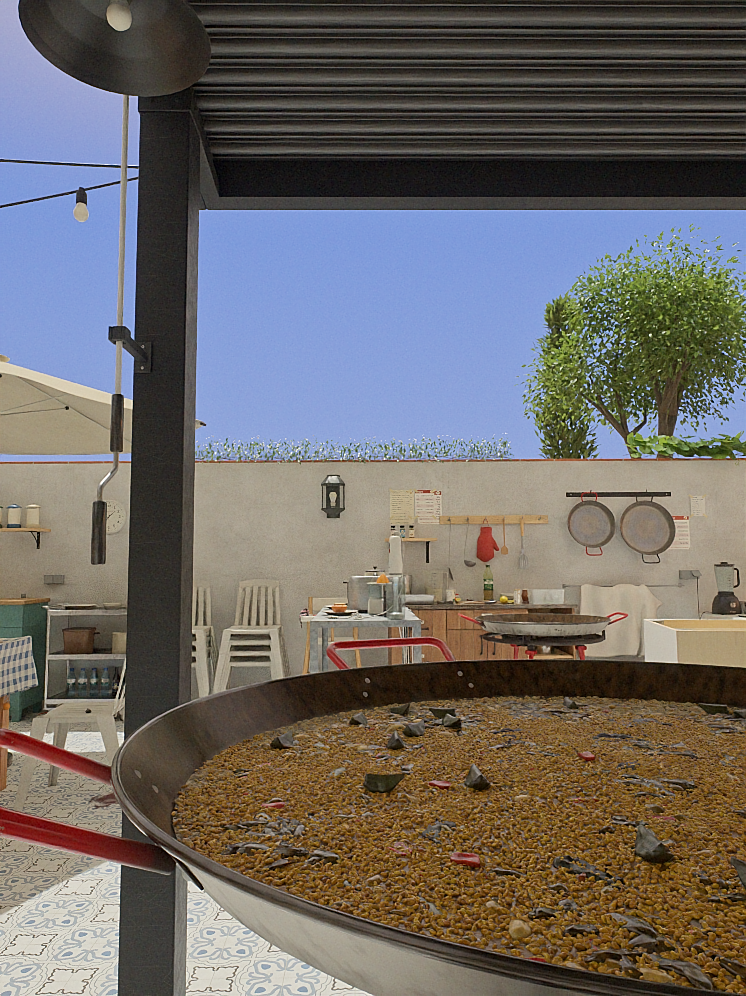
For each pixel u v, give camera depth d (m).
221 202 2.195
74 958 2.141
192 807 0.755
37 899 2.523
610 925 0.492
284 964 2.101
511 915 0.511
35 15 1.328
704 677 1.321
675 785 0.775
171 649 1.612
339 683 1.283
